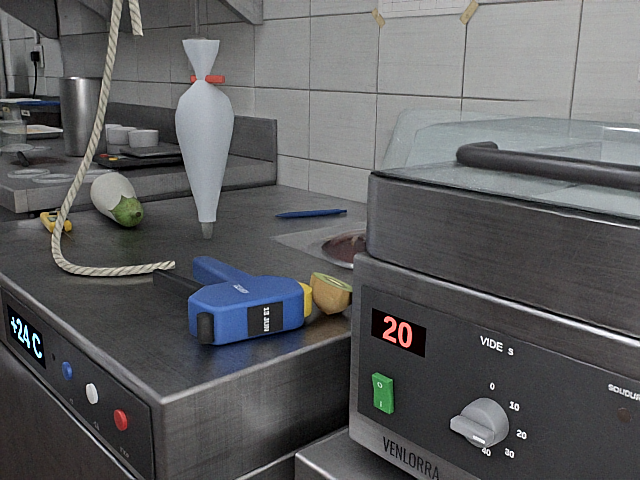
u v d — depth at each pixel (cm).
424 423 53.7
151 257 93.5
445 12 111.4
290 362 62.7
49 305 74.3
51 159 153.6
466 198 47.1
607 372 40.9
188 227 111.1
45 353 74.7
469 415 47.6
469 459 50.7
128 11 192.1
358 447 63.1
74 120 156.0
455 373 50.3
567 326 42.7
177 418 55.1
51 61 250.2
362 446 63.3
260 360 61.2
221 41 163.1
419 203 50.5
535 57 100.8
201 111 94.4
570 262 41.8
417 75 118.7
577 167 36.4
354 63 130.0
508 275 45.5
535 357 44.7
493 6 104.7
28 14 232.5
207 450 58.0
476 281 47.6
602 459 42.1
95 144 90.2
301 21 139.7
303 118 144.5
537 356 44.5
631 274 38.9
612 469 41.7
